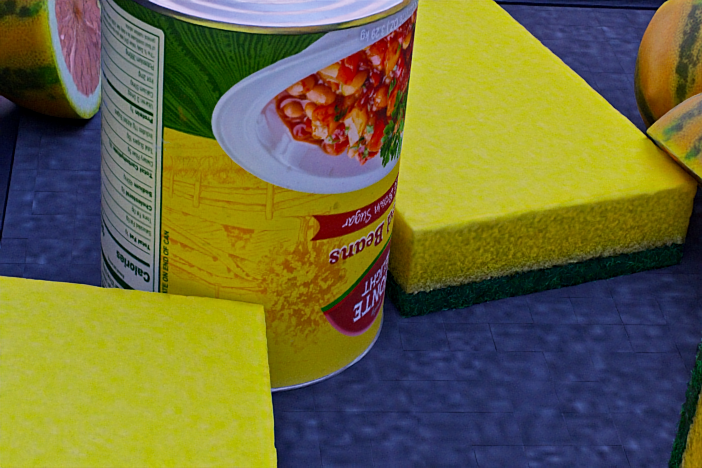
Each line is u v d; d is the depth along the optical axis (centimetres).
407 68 37.7
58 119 50.2
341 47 35.0
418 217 41.9
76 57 49.2
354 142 36.7
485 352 41.8
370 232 38.9
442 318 43.0
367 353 41.4
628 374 41.5
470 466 38.0
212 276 37.8
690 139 43.8
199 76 35.0
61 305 36.4
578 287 44.7
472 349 41.9
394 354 41.4
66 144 49.0
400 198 42.6
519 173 44.2
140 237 38.2
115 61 36.6
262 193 36.5
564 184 43.9
